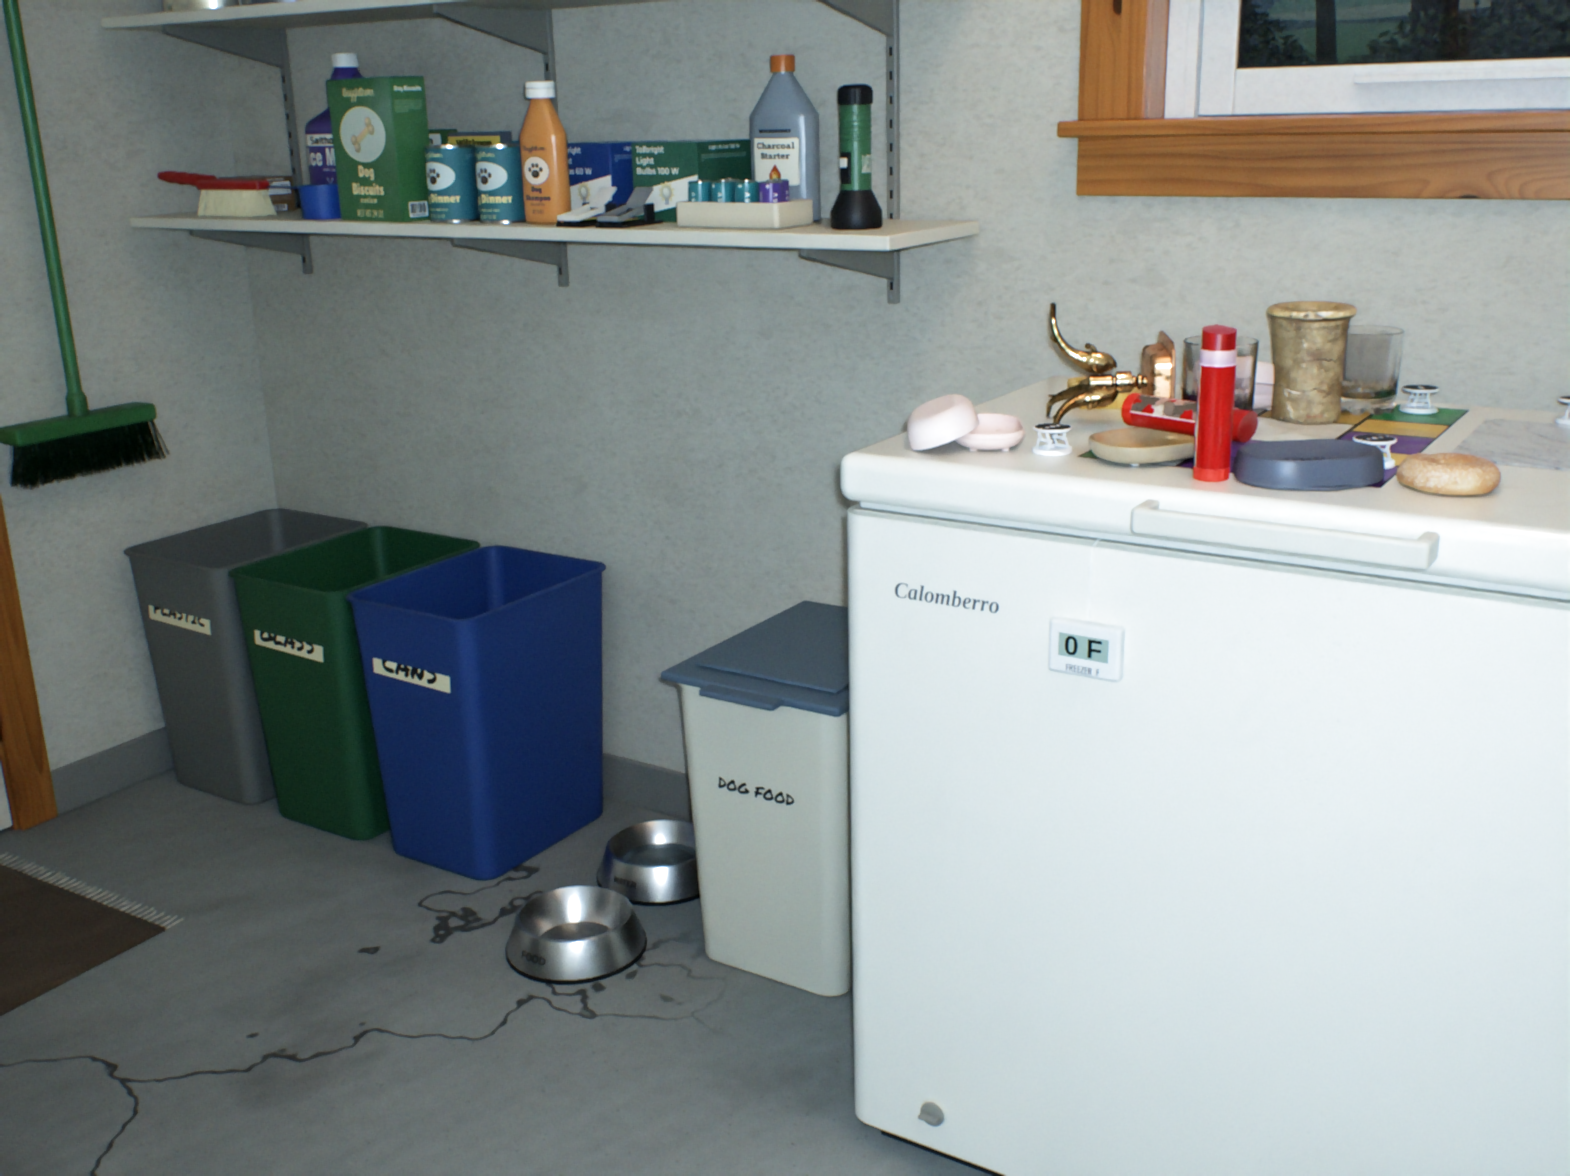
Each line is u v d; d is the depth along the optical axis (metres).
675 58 2.369
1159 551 1.487
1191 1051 1.599
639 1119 1.946
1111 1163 1.690
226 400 3.030
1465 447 1.580
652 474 2.609
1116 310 2.095
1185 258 2.026
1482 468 1.391
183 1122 1.963
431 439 2.874
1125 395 1.825
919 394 2.292
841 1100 1.972
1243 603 1.442
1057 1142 1.723
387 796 2.621
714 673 2.156
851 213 2.046
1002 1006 1.715
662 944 2.351
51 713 2.812
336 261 2.887
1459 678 1.353
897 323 2.281
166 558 2.909
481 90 2.592
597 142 2.357
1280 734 1.456
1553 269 1.797
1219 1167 1.617
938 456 1.610
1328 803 1.448
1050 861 1.631
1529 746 1.336
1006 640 1.590
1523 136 1.765
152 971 2.314
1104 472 1.523
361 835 2.705
